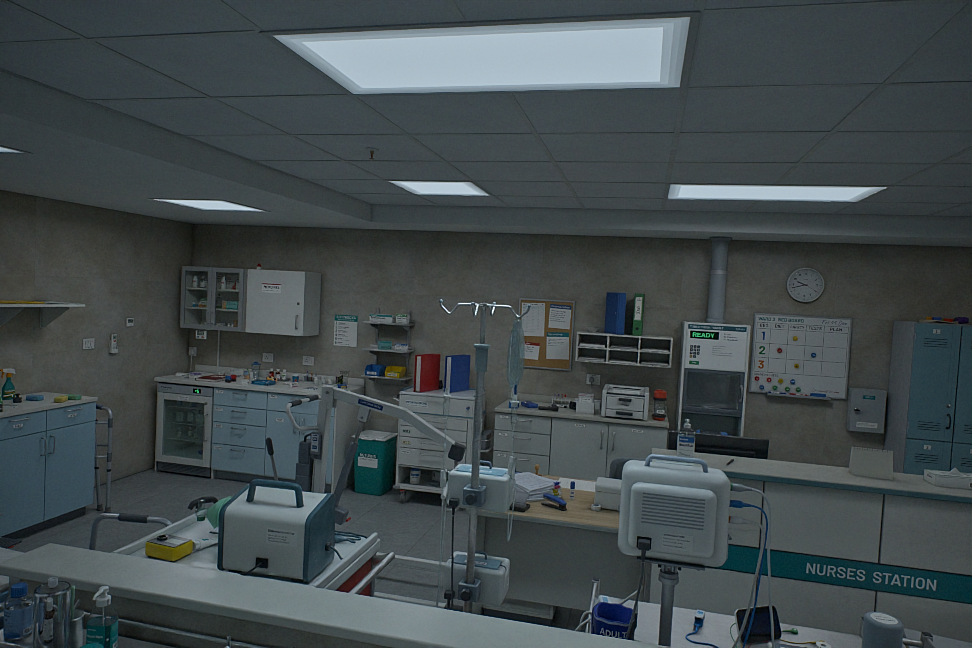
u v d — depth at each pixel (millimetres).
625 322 5813
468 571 2015
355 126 2985
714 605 3159
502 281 6060
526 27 1785
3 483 4379
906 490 2915
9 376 4808
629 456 5315
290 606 1729
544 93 2360
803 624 3069
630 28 1756
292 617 1673
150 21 1888
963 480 2985
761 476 3051
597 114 2590
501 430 5556
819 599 3050
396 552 4679
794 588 3074
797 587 3071
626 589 3551
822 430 5467
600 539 3576
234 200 4680
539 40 1870
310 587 1844
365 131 3070
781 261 5503
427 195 5001
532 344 5997
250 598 1761
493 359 6100
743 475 3069
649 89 2236
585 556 3597
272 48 2053
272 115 2867
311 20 1819
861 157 3071
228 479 6192
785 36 1760
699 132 2772
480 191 4654
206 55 2149
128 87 2559
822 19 1646
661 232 5305
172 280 6552
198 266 6797
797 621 3075
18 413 4445
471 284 6129
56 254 5251
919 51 1807
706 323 5330
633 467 1747
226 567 2054
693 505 1662
